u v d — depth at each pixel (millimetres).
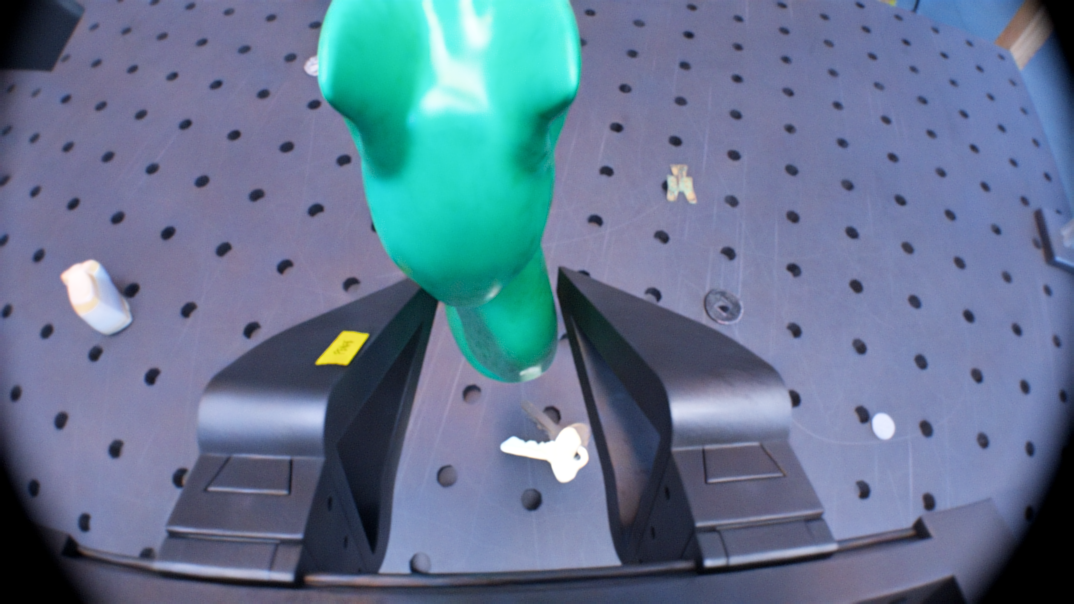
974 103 482
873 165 424
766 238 380
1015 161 446
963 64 515
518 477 289
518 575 60
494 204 54
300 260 349
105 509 260
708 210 389
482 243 57
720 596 55
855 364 333
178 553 56
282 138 401
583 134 420
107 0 489
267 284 339
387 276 347
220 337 318
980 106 481
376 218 60
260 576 55
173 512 59
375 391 112
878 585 55
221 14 477
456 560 266
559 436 296
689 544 64
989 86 500
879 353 338
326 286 340
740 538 61
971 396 325
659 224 380
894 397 323
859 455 303
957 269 377
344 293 339
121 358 306
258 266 345
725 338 88
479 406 308
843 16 534
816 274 367
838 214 395
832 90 469
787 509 64
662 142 420
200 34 461
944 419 316
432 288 66
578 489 288
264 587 57
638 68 464
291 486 65
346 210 371
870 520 283
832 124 445
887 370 332
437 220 54
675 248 371
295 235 358
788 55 489
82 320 316
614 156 410
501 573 60
